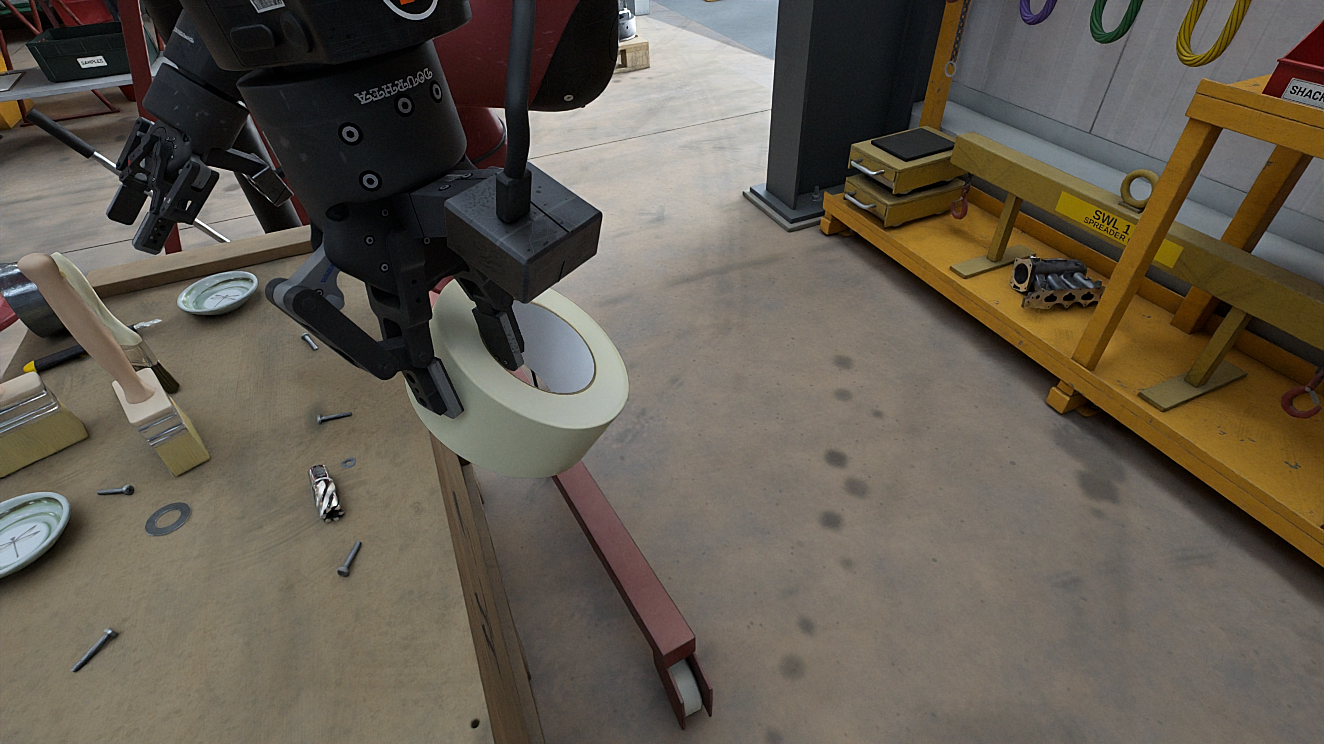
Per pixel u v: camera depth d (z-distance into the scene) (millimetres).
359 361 285
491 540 1232
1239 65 1539
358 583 545
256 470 647
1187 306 1545
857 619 1190
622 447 1537
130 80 3000
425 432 677
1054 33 1924
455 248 243
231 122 628
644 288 2047
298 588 544
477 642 527
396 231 278
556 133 3083
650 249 2228
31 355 809
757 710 1078
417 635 508
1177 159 1164
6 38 5039
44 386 659
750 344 1811
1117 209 1436
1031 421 1544
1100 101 1858
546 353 440
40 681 494
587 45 600
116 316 867
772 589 1242
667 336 1855
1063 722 1045
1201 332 1565
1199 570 1236
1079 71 1889
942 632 1165
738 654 1150
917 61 2155
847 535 1326
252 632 516
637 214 2427
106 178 2892
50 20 4842
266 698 477
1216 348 1345
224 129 626
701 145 2898
